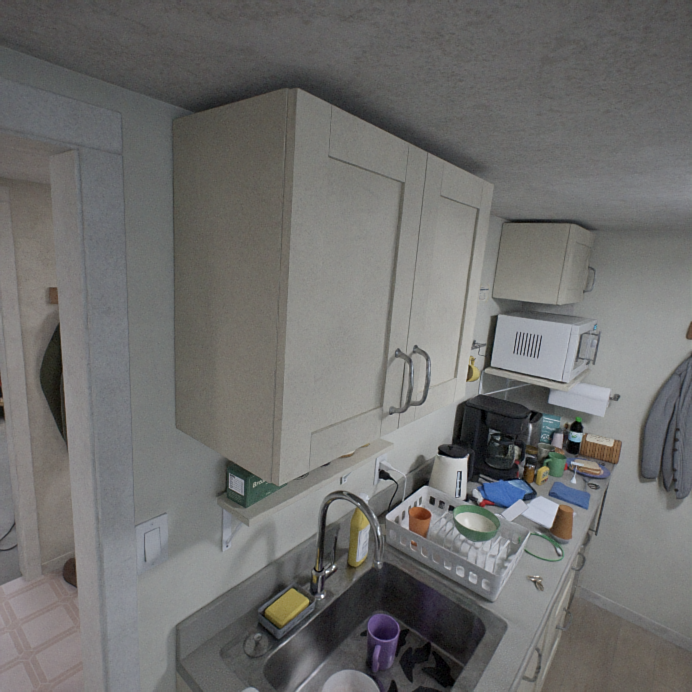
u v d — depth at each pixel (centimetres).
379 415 87.8
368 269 76.6
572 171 100.9
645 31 42.1
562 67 50.7
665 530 218.7
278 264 61.6
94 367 72.2
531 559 141.7
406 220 81.6
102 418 74.8
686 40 43.2
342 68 55.4
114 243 70.9
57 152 68.8
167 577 93.3
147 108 71.8
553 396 234.6
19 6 46.3
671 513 216.2
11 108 57.6
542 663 164.9
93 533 79.5
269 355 65.3
